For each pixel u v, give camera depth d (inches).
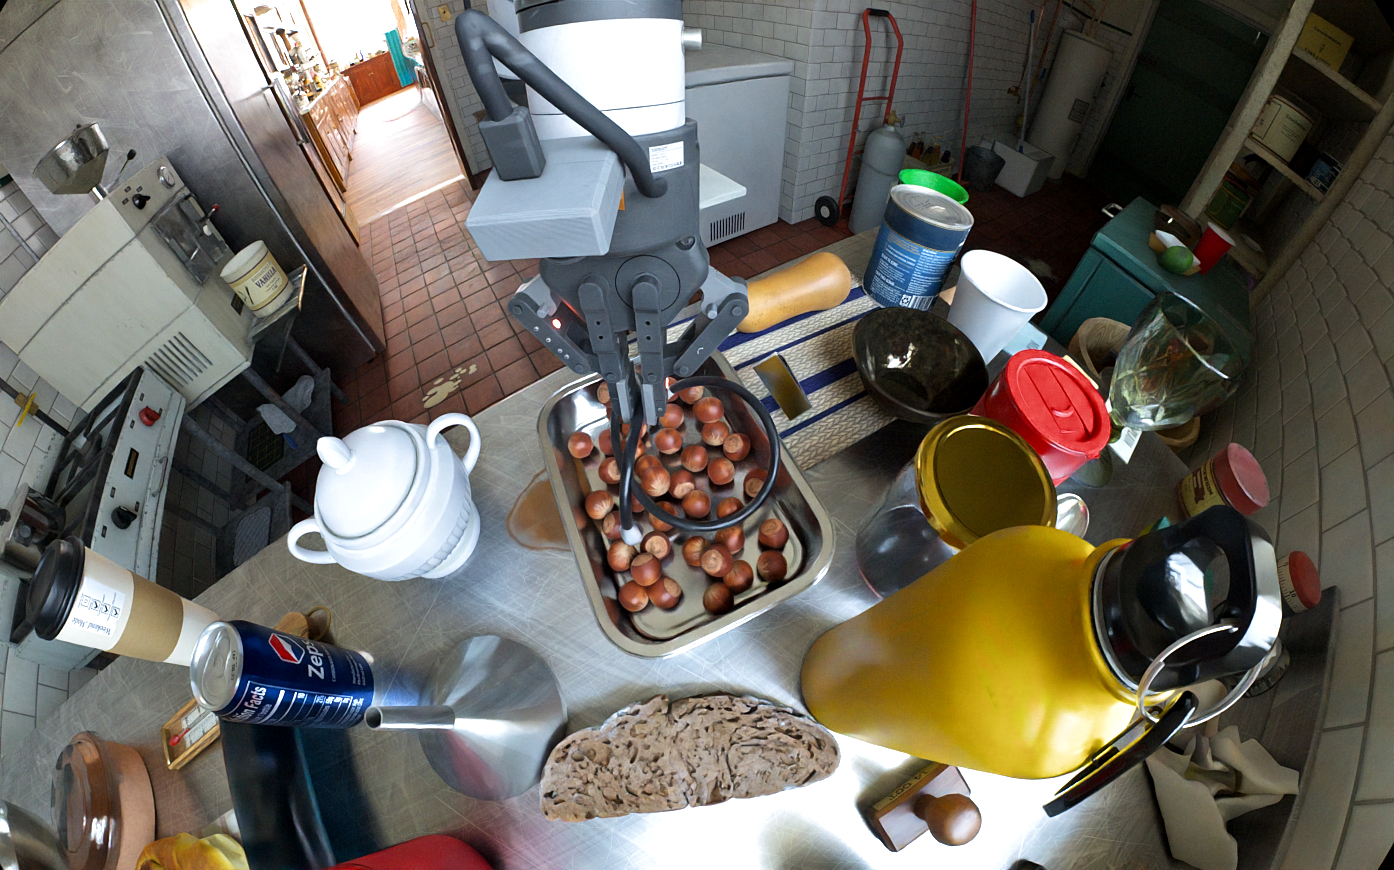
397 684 9.56
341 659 8.57
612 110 4.83
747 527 11.83
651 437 13.65
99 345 20.50
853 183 85.11
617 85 4.59
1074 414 8.31
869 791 8.04
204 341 29.78
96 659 14.21
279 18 111.54
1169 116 75.70
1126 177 101.44
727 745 8.48
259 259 33.67
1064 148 98.96
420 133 155.97
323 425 50.36
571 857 7.39
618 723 8.71
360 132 188.35
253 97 34.18
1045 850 6.33
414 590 11.11
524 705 8.61
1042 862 6.16
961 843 5.37
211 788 6.74
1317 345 13.43
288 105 44.14
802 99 62.54
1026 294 13.24
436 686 8.38
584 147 3.92
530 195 3.65
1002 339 13.33
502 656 9.47
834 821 7.72
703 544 10.90
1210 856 3.94
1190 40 54.16
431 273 81.88
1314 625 6.12
